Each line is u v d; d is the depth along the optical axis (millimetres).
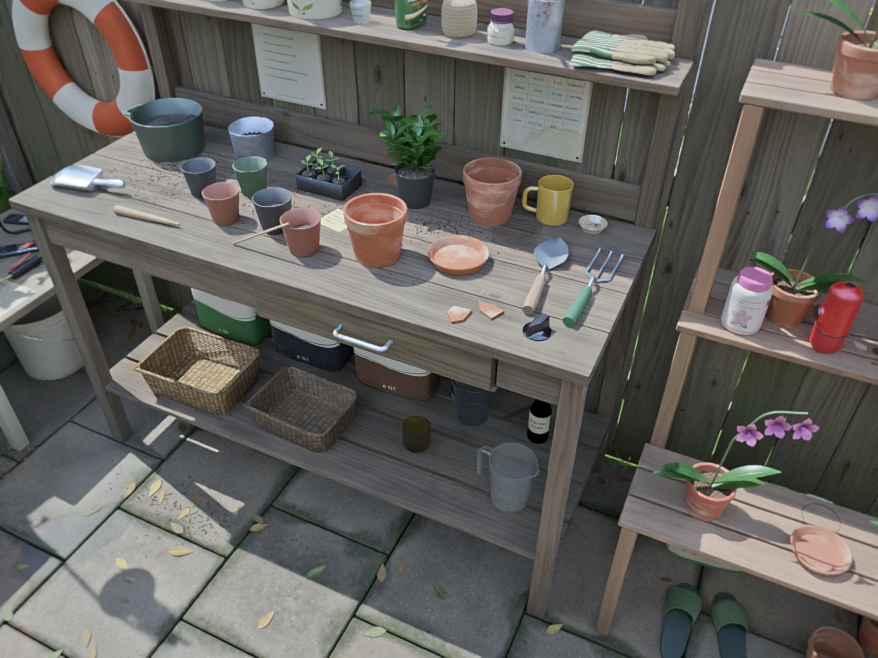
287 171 1971
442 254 1661
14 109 2620
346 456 2049
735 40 1509
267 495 2243
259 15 1702
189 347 2351
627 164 1761
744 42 1504
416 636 1903
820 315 1467
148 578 2025
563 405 1465
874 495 2003
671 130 1604
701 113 1621
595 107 1716
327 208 1823
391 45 1599
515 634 1928
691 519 1631
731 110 1591
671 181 1740
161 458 2356
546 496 1647
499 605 1971
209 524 2162
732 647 1873
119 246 1809
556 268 1633
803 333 1561
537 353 1414
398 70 1880
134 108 2016
